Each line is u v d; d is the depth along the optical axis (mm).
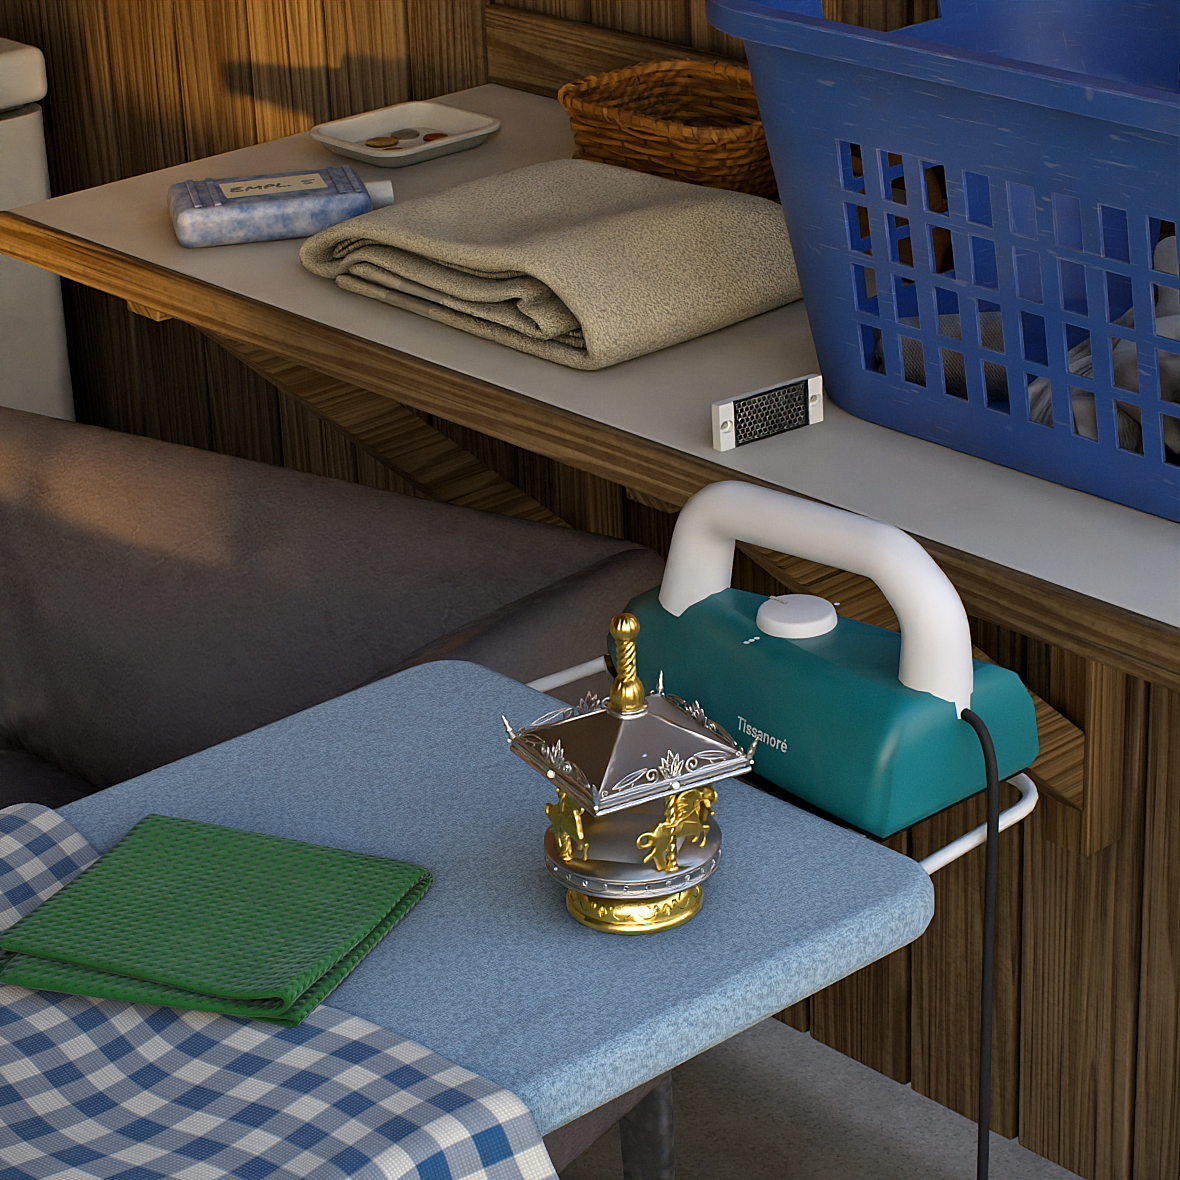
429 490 2764
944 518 1903
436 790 1640
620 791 1450
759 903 1521
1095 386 1880
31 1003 1460
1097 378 1876
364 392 2682
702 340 2209
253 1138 1352
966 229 1903
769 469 1985
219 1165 1335
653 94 2568
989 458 1978
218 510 2461
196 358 3391
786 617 1663
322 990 1447
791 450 2013
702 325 2189
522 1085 1385
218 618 2414
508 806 1621
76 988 1447
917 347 2038
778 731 1638
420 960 1484
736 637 1675
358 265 2308
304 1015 1429
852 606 2271
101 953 1470
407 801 1630
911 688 1598
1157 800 2532
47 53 3431
